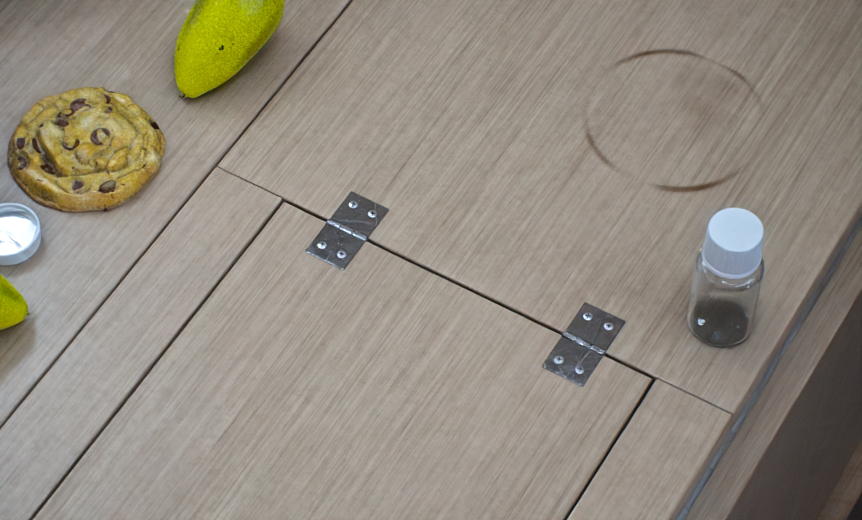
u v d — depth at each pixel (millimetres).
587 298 1384
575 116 1466
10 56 1499
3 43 1506
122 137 1435
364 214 1420
